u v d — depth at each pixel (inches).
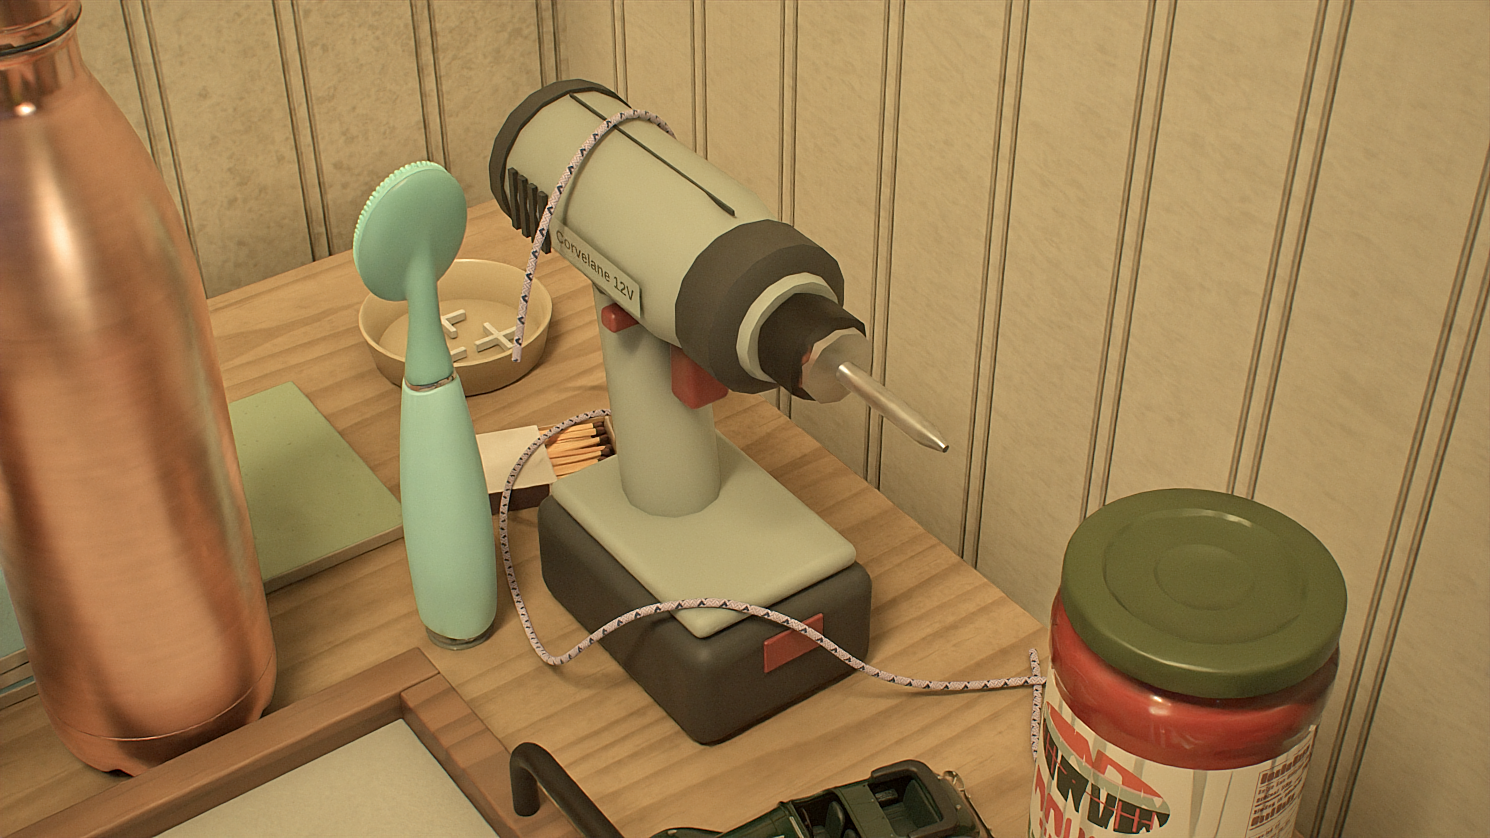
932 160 29.77
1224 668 19.34
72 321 21.20
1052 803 21.77
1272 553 20.74
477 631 27.53
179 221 22.32
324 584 28.78
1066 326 28.61
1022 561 31.72
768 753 26.20
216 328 33.89
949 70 28.65
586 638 25.94
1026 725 26.62
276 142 35.10
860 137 31.08
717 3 33.04
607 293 24.57
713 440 26.81
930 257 30.73
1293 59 23.30
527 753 23.19
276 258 36.33
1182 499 21.37
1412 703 25.63
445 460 25.64
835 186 32.16
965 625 28.16
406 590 28.68
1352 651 26.19
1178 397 27.18
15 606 24.26
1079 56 26.30
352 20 34.79
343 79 35.28
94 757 25.22
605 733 26.47
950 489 32.66
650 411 25.94
